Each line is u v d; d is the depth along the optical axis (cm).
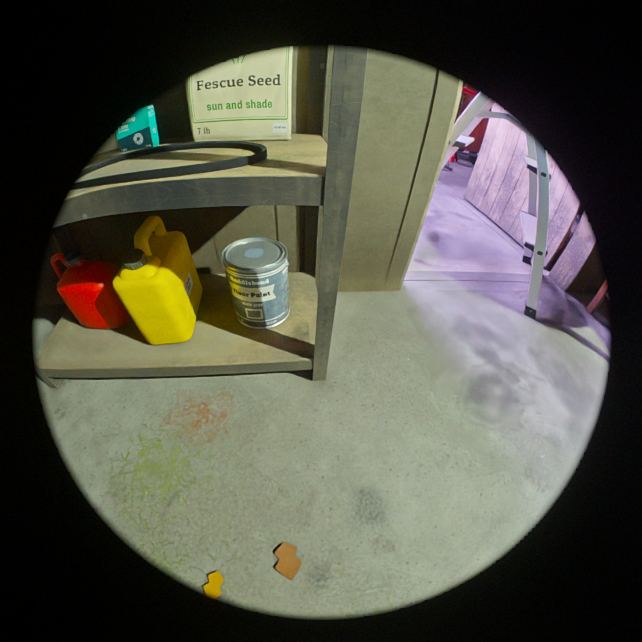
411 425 63.6
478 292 105.1
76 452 51.3
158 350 62.7
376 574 41.9
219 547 43.5
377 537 46.6
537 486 52.6
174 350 63.0
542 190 71.9
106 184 29.5
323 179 32.6
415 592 39.0
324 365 65.5
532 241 87.3
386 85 51.6
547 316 97.8
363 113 56.4
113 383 65.7
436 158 65.7
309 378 71.5
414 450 59.2
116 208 31.4
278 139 49.4
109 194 29.7
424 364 77.2
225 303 76.1
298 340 67.8
